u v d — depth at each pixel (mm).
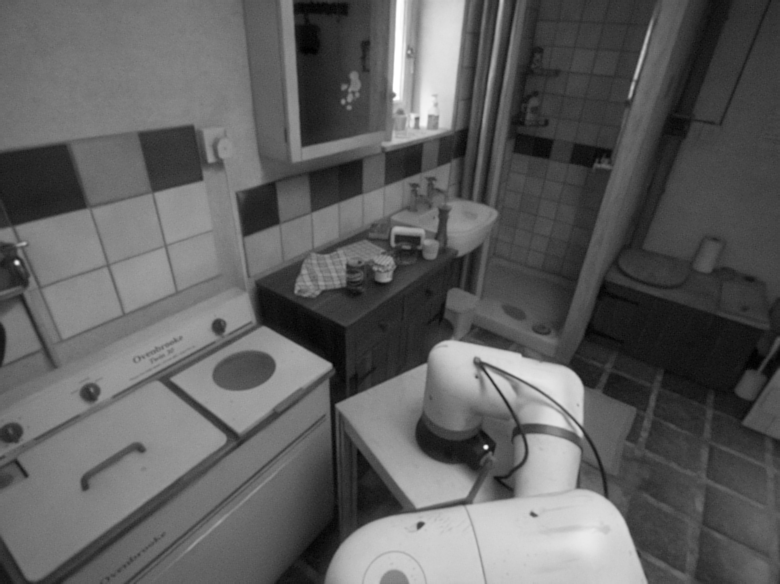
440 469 908
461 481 886
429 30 2109
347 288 1391
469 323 2643
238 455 1014
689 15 1758
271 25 1102
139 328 1212
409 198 2136
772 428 2051
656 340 2439
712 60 2240
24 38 810
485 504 336
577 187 2891
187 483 904
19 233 901
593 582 277
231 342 1300
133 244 1108
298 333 1465
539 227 3160
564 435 745
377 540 306
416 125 2169
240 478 1050
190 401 1089
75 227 985
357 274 1352
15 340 962
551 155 2906
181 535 945
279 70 1148
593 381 2368
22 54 816
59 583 732
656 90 1731
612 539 296
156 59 1012
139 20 956
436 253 1664
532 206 3127
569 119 2752
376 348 1502
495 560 287
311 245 1668
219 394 1093
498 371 817
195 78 1102
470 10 2007
